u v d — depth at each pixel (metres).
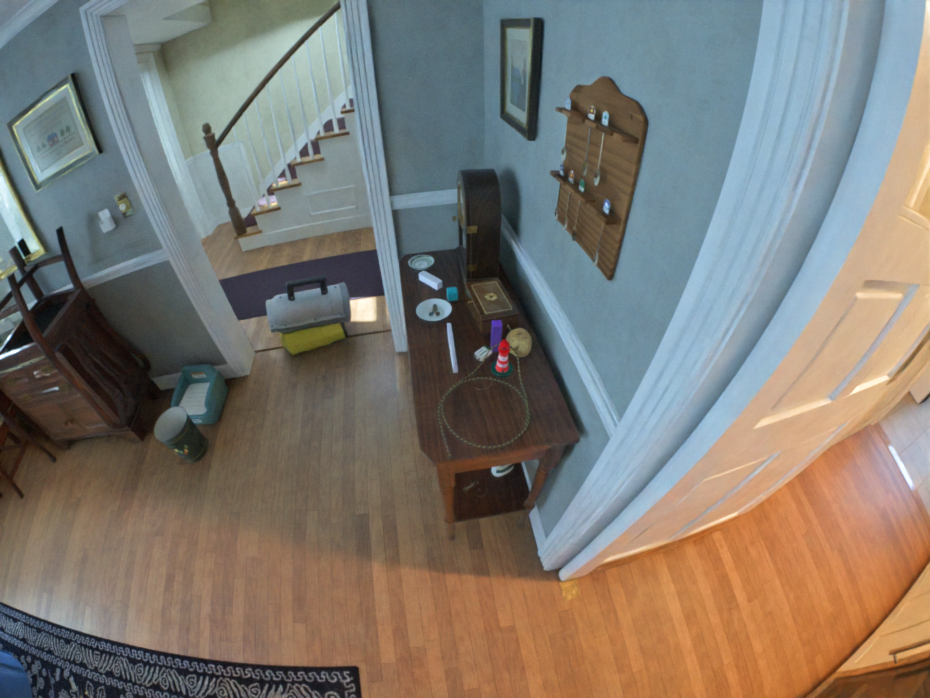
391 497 1.562
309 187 2.865
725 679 0.898
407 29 0.942
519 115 0.863
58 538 1.309
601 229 0.595
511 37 0.737
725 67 0.246
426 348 1.060
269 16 2.207
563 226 0.750
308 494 1.576
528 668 1.073
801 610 0.984
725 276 0.352
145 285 1.496
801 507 1.306
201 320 1.737
